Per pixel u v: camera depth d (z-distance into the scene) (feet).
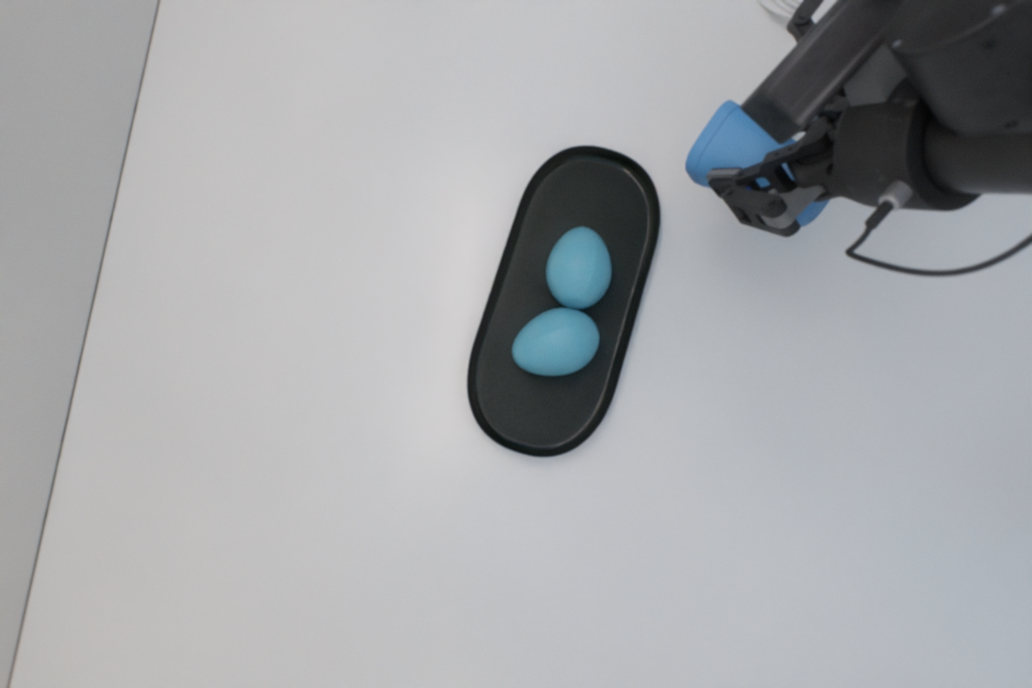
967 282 1.819
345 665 1.606
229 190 1.829
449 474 1.696
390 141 1.865
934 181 0.936
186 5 1.934
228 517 1.666
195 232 1.804
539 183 1.835
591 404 1.725
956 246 1.838
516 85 1.905
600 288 1.623
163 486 1.677
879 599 1.658
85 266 1.722
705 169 1.453
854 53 0.893
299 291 1.779
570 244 1.630
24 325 1.534
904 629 1.645
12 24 1.425
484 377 1.733
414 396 1.731
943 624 1.649
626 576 1.657
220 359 1.740
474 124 1.880
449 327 1.768
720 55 1.935
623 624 1.635
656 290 1.798
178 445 1.697
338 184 1.838
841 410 1.745
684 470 1.709
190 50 1.907
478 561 1.657
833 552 1.677
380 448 1.705
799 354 1.772
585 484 1.697
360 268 1.794
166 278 1.779
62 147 1.603
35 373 1.581
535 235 1.809
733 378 1.756
